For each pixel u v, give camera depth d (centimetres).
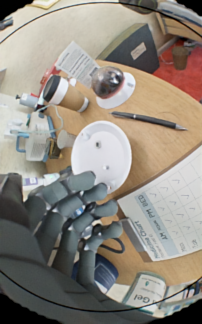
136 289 6.1
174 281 5.8
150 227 11.3
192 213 8.1
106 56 51.0
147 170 12.9
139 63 65.6
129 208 13.7
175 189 10.0
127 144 9.2
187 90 62.2
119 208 14.9
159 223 10.6
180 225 8.7
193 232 7.3
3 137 29.6
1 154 25.6
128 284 11.2
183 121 9.8
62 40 35.6
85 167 13.8
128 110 15.0
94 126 12.3
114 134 11.1
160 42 56.2
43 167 38.5
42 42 29.8
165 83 10.9
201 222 7.0
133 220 13.1
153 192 11.7
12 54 23.9
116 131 10.4
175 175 10.1
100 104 18.3
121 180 9.3
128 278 11.7
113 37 46.2
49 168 34.6
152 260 9.9
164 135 11.5
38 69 46.0
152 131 12.6
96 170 12.6
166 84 10.8
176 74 66.2
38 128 26.3
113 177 11.0
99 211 7.7
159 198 11.1
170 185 10.4
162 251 9.3
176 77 66.9
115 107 16.7
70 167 22.8
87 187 6.7
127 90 14.2
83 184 6.6
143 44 47.4
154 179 11.9
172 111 10.7
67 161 25.8
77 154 14.5
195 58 46.0
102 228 7.4
